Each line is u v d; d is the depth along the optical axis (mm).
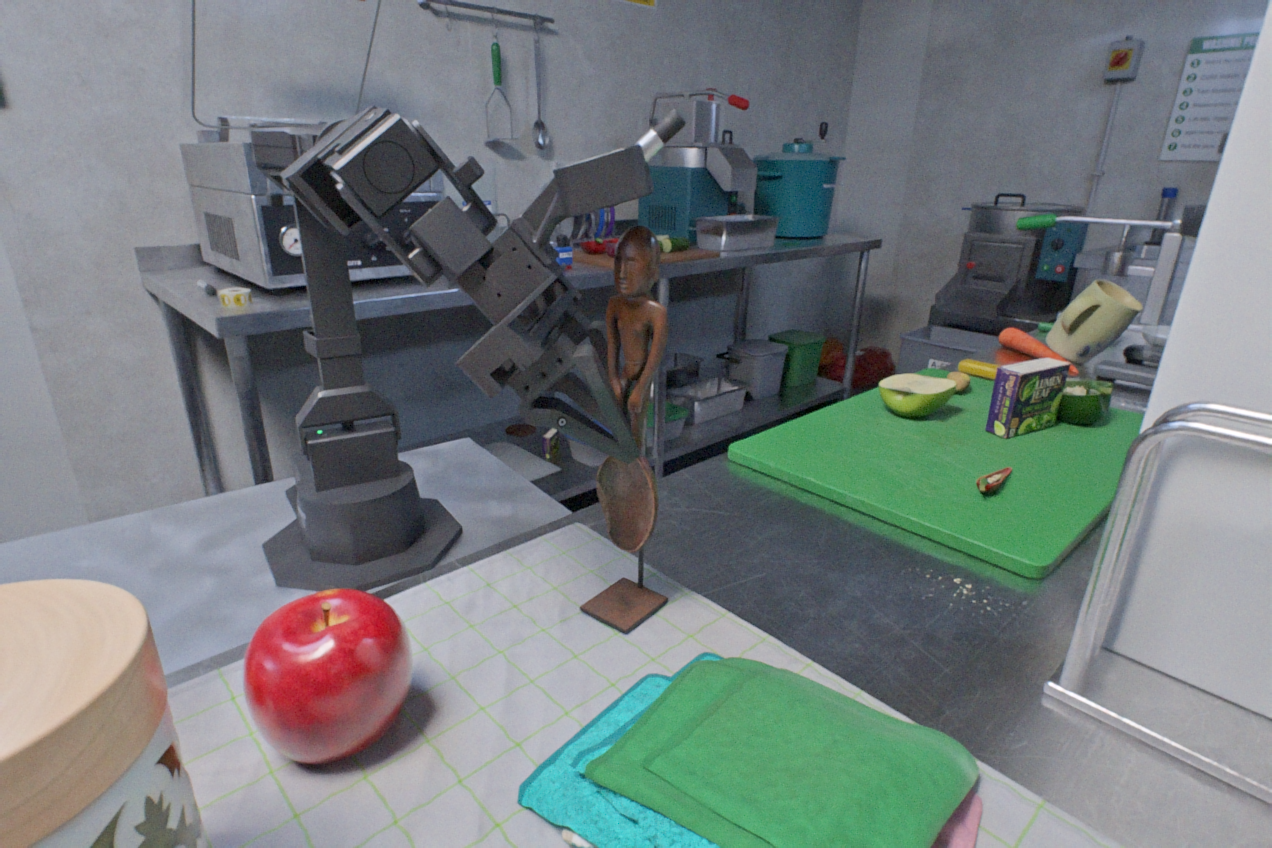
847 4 3352
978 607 474
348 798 324
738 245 2352
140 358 1795
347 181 360
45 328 1650
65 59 1549
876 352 3451
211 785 330
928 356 2717
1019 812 323
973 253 2821
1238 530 361
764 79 3100
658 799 283
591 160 348
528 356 335
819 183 2667
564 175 352
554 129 2440
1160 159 2720
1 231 1553
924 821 281
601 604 461
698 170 2378
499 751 351
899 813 279
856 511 601
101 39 1580
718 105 2441
